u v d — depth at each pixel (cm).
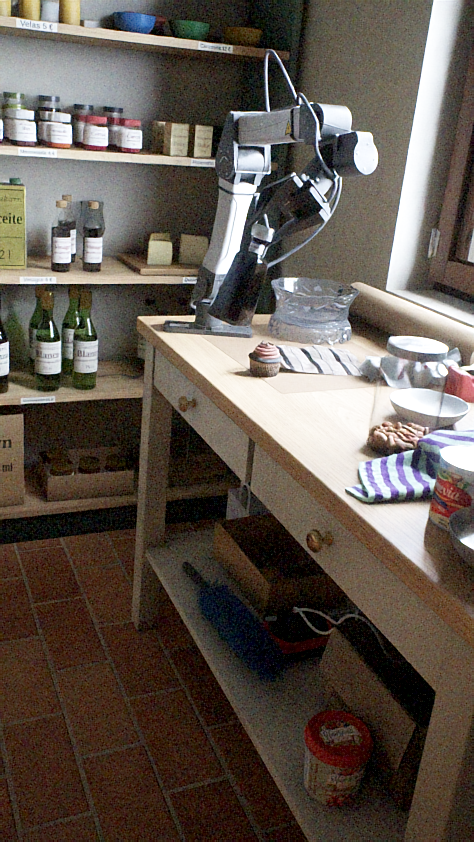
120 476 255.8
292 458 116.8
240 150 156.5
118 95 239.1
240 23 244.7
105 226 252.2
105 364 265.3
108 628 212.1
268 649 154.8
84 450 269.7
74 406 271.0
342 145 134.4
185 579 190.3
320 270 224.4
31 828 153.1
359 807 131.3
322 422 130.5
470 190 181.1
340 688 143.1
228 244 165.5
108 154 213.9
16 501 246.2
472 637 81.8
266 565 197.7
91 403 273.0
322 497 109.1
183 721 182.3
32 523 248.4
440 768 91.6
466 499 96.1
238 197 160.3
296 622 163.9
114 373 257.3
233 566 190.0
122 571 238.9
